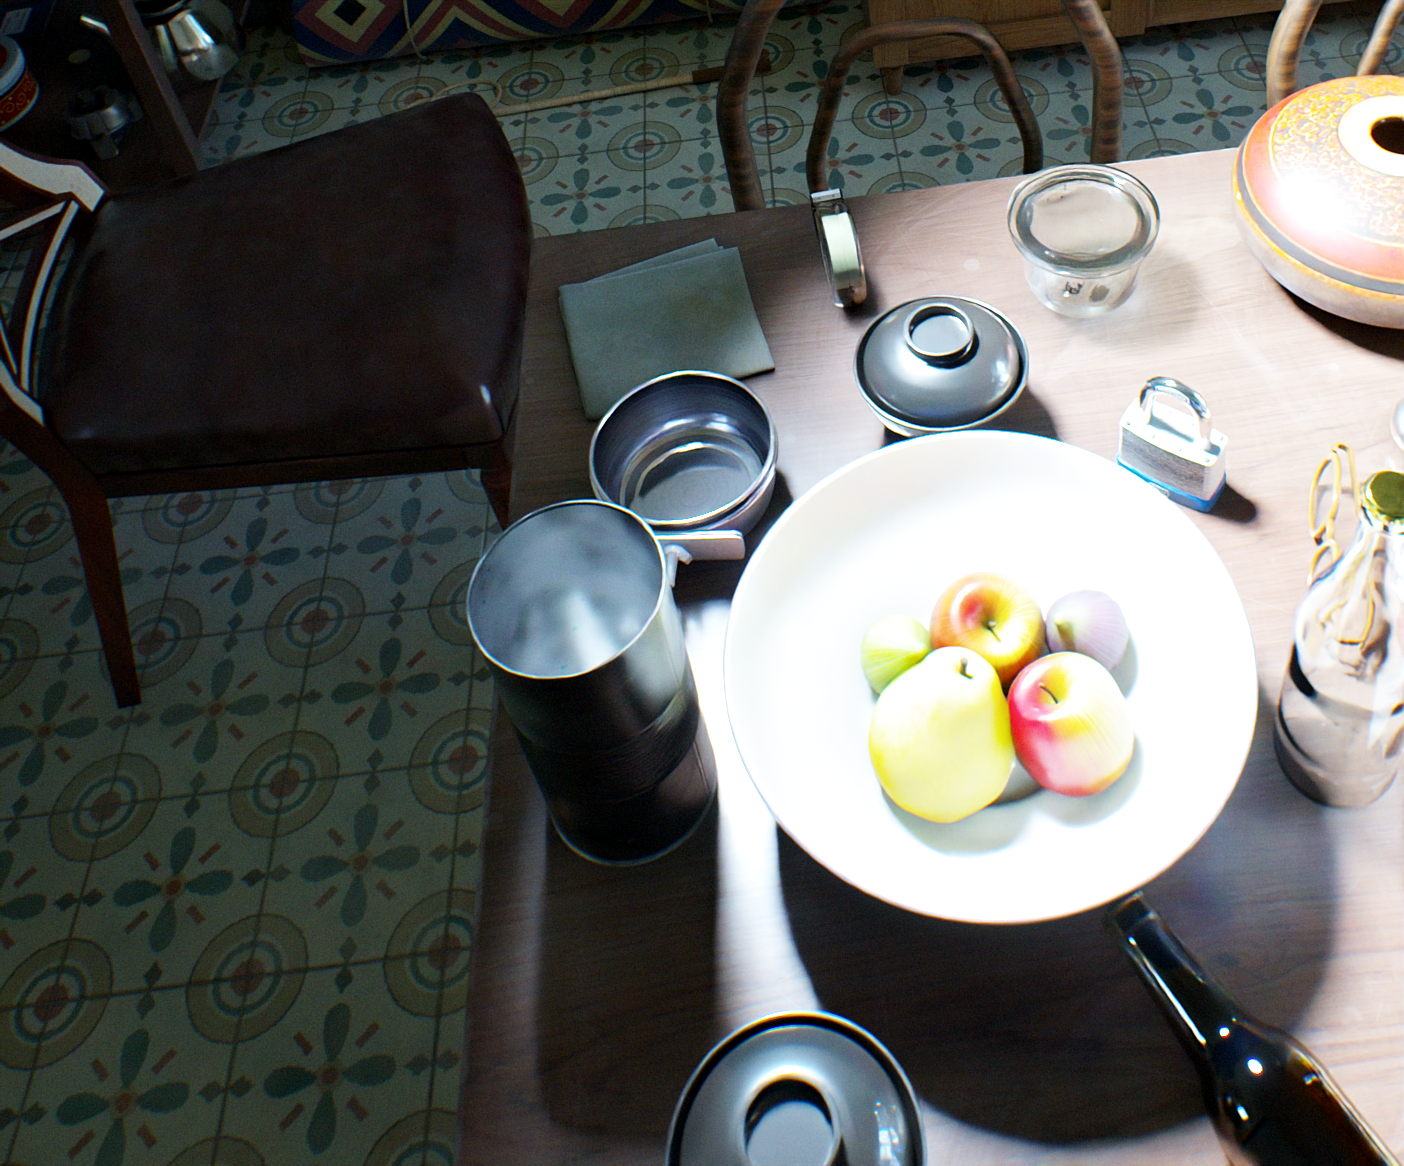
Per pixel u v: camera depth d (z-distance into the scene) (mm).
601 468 1035
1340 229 1056
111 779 1747
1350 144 1090
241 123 2659
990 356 1017
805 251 1220
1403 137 1213
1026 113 1420
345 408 1507
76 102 2363
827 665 904
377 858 1647
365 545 1959
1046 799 849
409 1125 1448
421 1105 1460
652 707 785
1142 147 2391
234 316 1561
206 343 1542
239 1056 1509
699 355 1137
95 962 1592
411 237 1625
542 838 878
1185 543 888
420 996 1535
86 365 1542
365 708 1784
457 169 1717
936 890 789
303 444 1523
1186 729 843
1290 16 1359
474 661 1817
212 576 1945
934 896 783
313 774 1728
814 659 903
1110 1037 772
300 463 1544
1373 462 1018
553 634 869
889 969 807
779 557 911
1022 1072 764
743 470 1061
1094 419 1067
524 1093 778
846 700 895
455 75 2706
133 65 2152
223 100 2715
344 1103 1468
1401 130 1214
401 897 1613
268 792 1716
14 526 2038
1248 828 844
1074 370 1101
